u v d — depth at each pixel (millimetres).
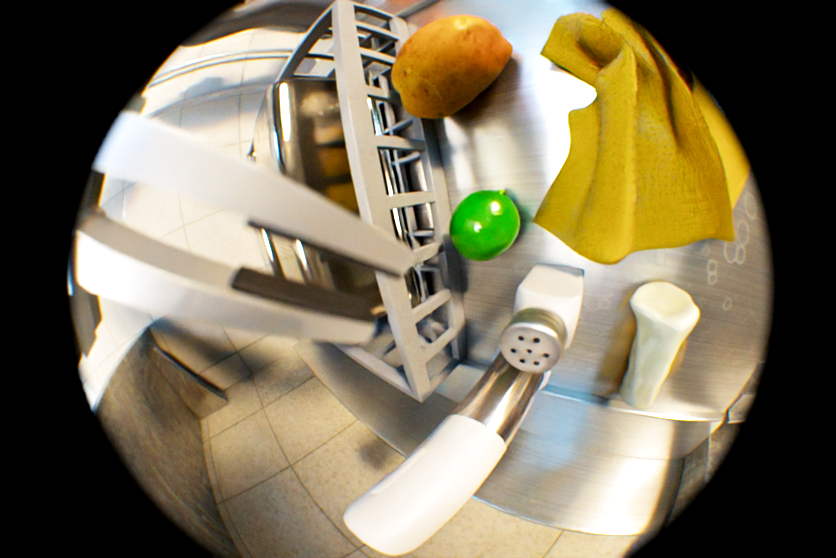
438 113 131
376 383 418
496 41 68
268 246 315
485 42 67
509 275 201
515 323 110
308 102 137
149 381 150
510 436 120
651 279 106
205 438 233
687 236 69
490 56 78
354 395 390
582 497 116
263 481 187
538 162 136
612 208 90
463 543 111
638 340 100
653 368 87
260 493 160
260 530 83
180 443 137
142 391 110
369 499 77
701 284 67
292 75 157
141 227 188
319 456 262
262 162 174
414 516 66
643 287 107
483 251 156
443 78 95
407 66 91
